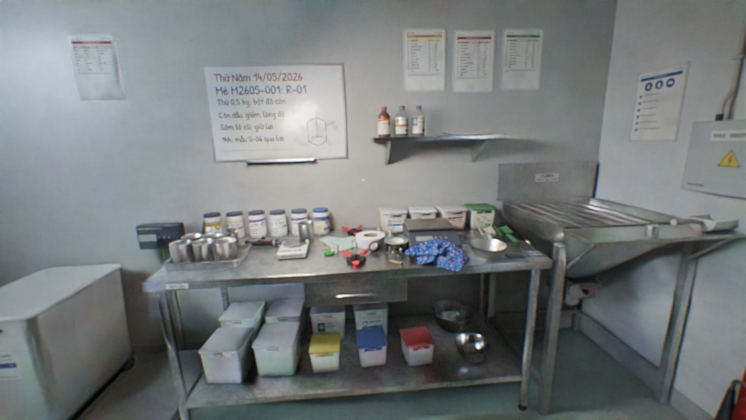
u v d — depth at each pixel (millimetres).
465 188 2038
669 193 1605
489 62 1877
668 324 1573
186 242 1484
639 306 1805
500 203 2079
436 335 1921
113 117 1784
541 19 1853
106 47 1702
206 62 1762
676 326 1537
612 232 1328
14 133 1761
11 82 1705
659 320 1686
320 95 1836
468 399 1710
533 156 2028
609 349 2032
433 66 1857
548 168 2012
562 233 1437
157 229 1842
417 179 2001
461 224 1910
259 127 1848
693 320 1512
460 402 1692
